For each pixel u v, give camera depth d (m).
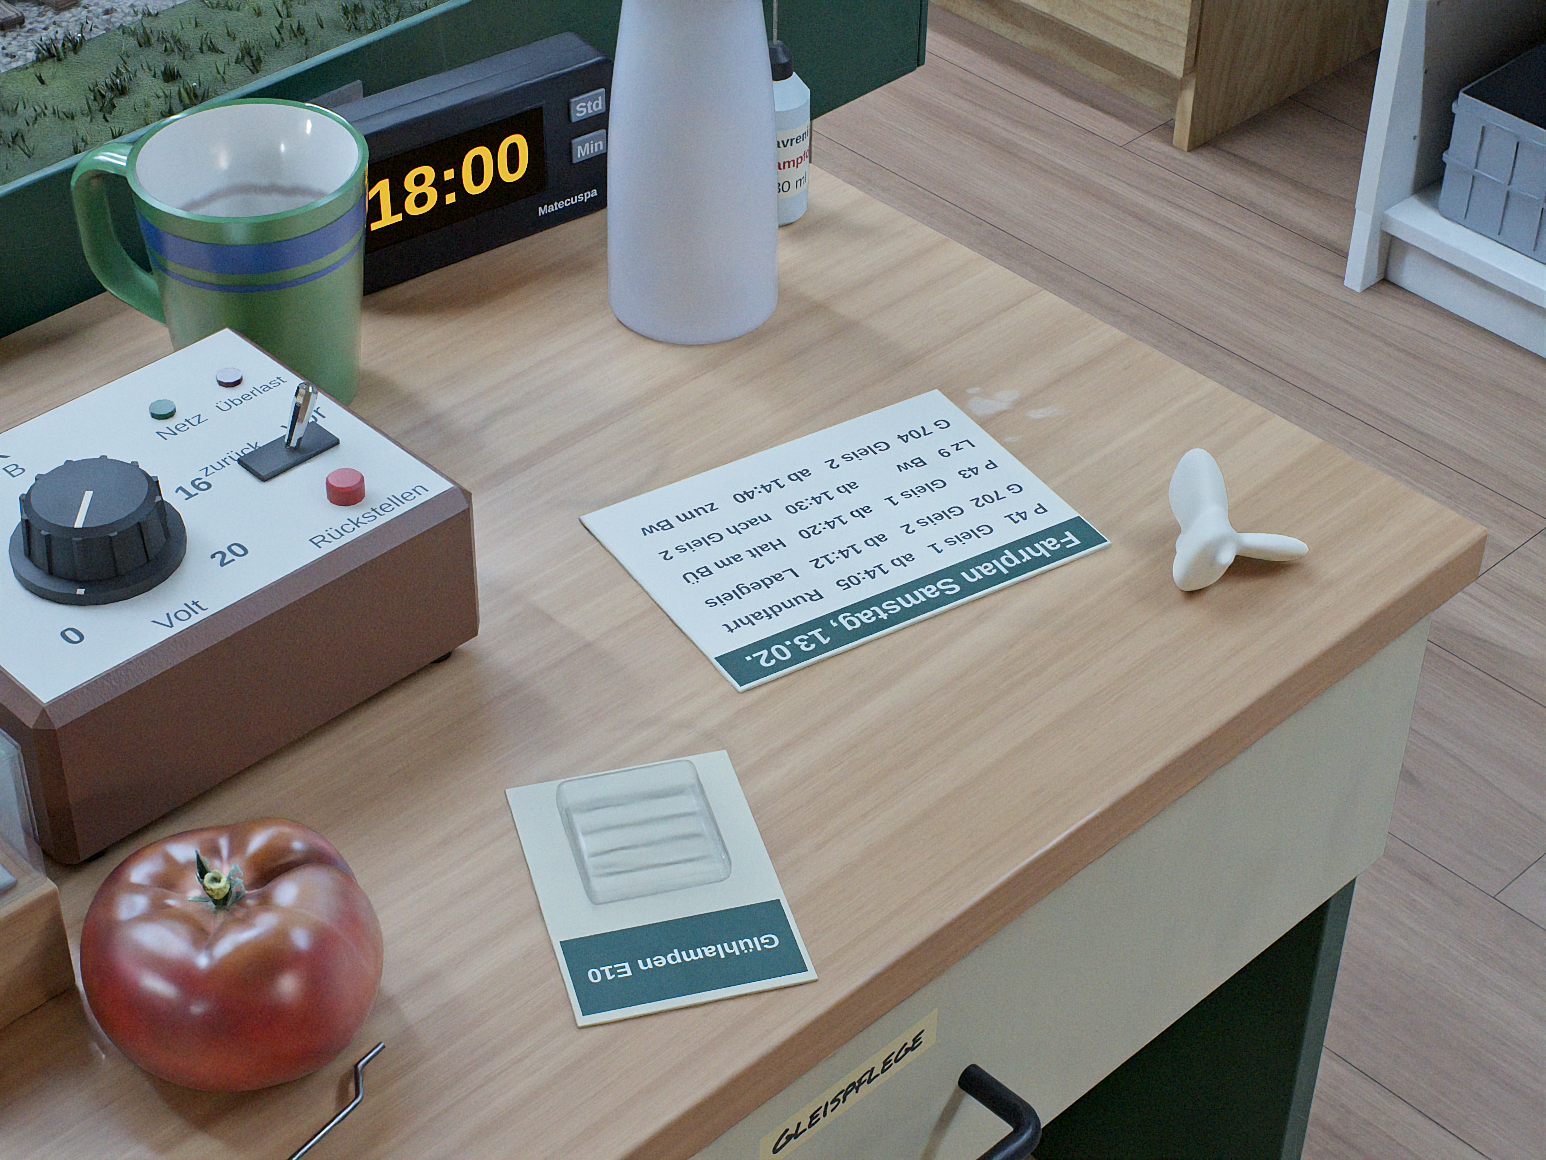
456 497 0.898
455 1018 0.817
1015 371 1.067
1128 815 0.901
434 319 1.088
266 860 0.792
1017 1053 0.939
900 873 0.864
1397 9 2.398
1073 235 2.632
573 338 1.080
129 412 0.927
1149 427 1.041
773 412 1.045
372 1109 0.791
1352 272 2.561
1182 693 0.929
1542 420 2.420
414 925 0.845
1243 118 2.793
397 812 0.881
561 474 1.015
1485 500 2.333
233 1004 0.759
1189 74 2.703
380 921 0.846
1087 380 1.064
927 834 0.877
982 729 0.914
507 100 1.090
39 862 0.862
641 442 1.030
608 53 1.243
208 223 0.960
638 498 1.002
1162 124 2.790
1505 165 2.445
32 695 0.821
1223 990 1.186
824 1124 0.865
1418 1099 1.844
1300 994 1.150
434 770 0.896
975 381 1.062
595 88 1.113
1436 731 2.116
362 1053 0.806
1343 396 2.442
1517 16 2.533
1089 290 2.562
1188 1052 1.222
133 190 0.975
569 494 1.006
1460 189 2.491
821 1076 0.851
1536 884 1.995
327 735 0.908
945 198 2.678
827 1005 0.823
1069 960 0.934
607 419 1.040
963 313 1.097
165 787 0.861
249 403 0.931
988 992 0.903
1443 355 2.492
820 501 1.002
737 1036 0.813
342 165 1.017
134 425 0.921
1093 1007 0.965
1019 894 0.873
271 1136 0.783
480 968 0.832
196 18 1.162
